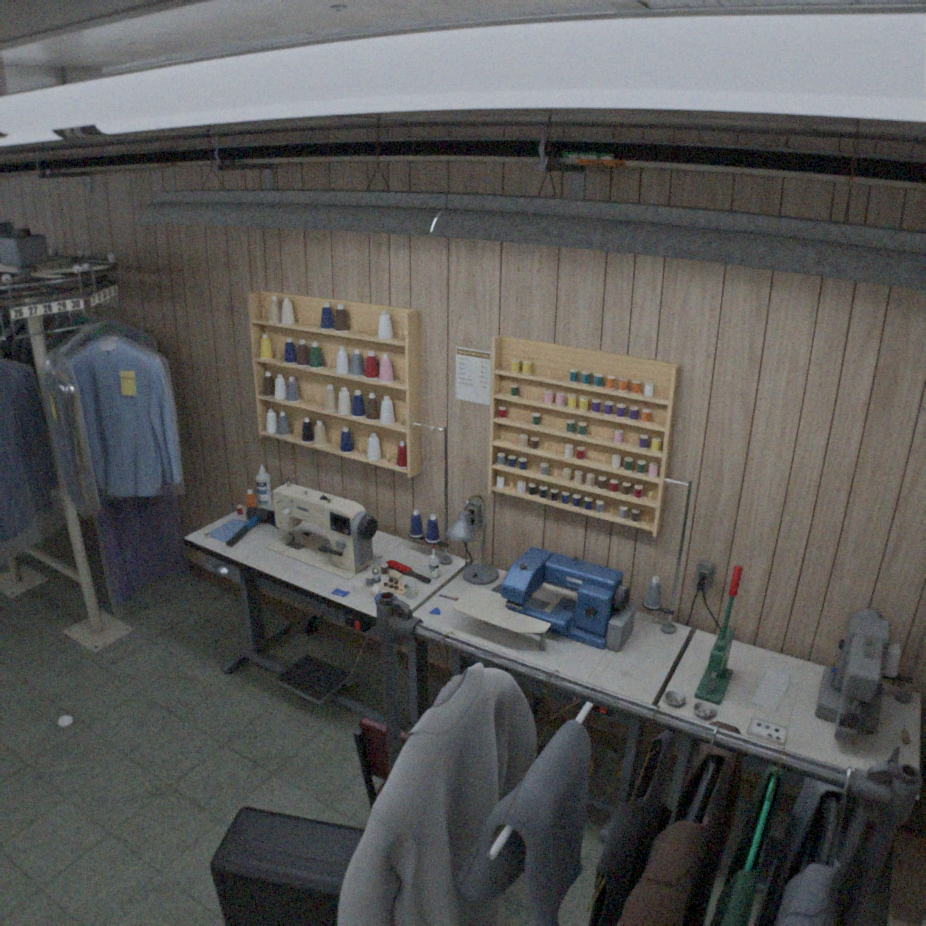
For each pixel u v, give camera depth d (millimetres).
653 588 2614
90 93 411
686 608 2702
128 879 2402
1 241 2961
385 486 3287
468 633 2636
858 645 2066
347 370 3113
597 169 2351
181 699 3323
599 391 2547
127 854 2500
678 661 2792
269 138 3003
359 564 2963
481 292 2725
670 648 2558
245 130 2654
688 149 1911
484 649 1142
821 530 2345
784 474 2354
